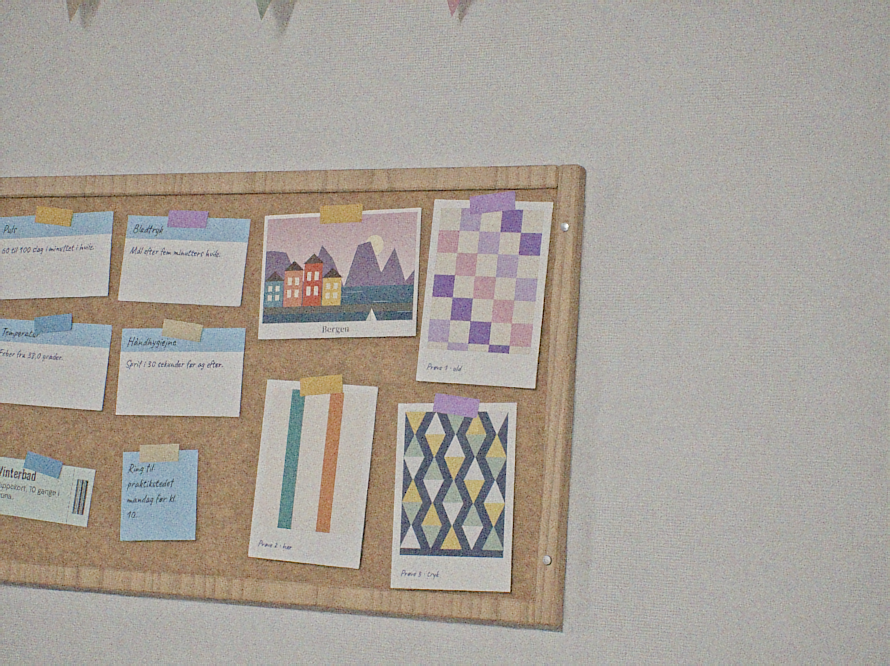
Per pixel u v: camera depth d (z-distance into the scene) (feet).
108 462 6.195
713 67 5.521
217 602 6.021
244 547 5.965
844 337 5.299
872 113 5.323
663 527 5.459
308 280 5.945
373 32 5.978
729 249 5.453
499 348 5.662
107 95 6.360
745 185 5.451
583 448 5.577
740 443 5.390
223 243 6.087
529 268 5.653
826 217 5.349
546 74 5.730
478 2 5.842
